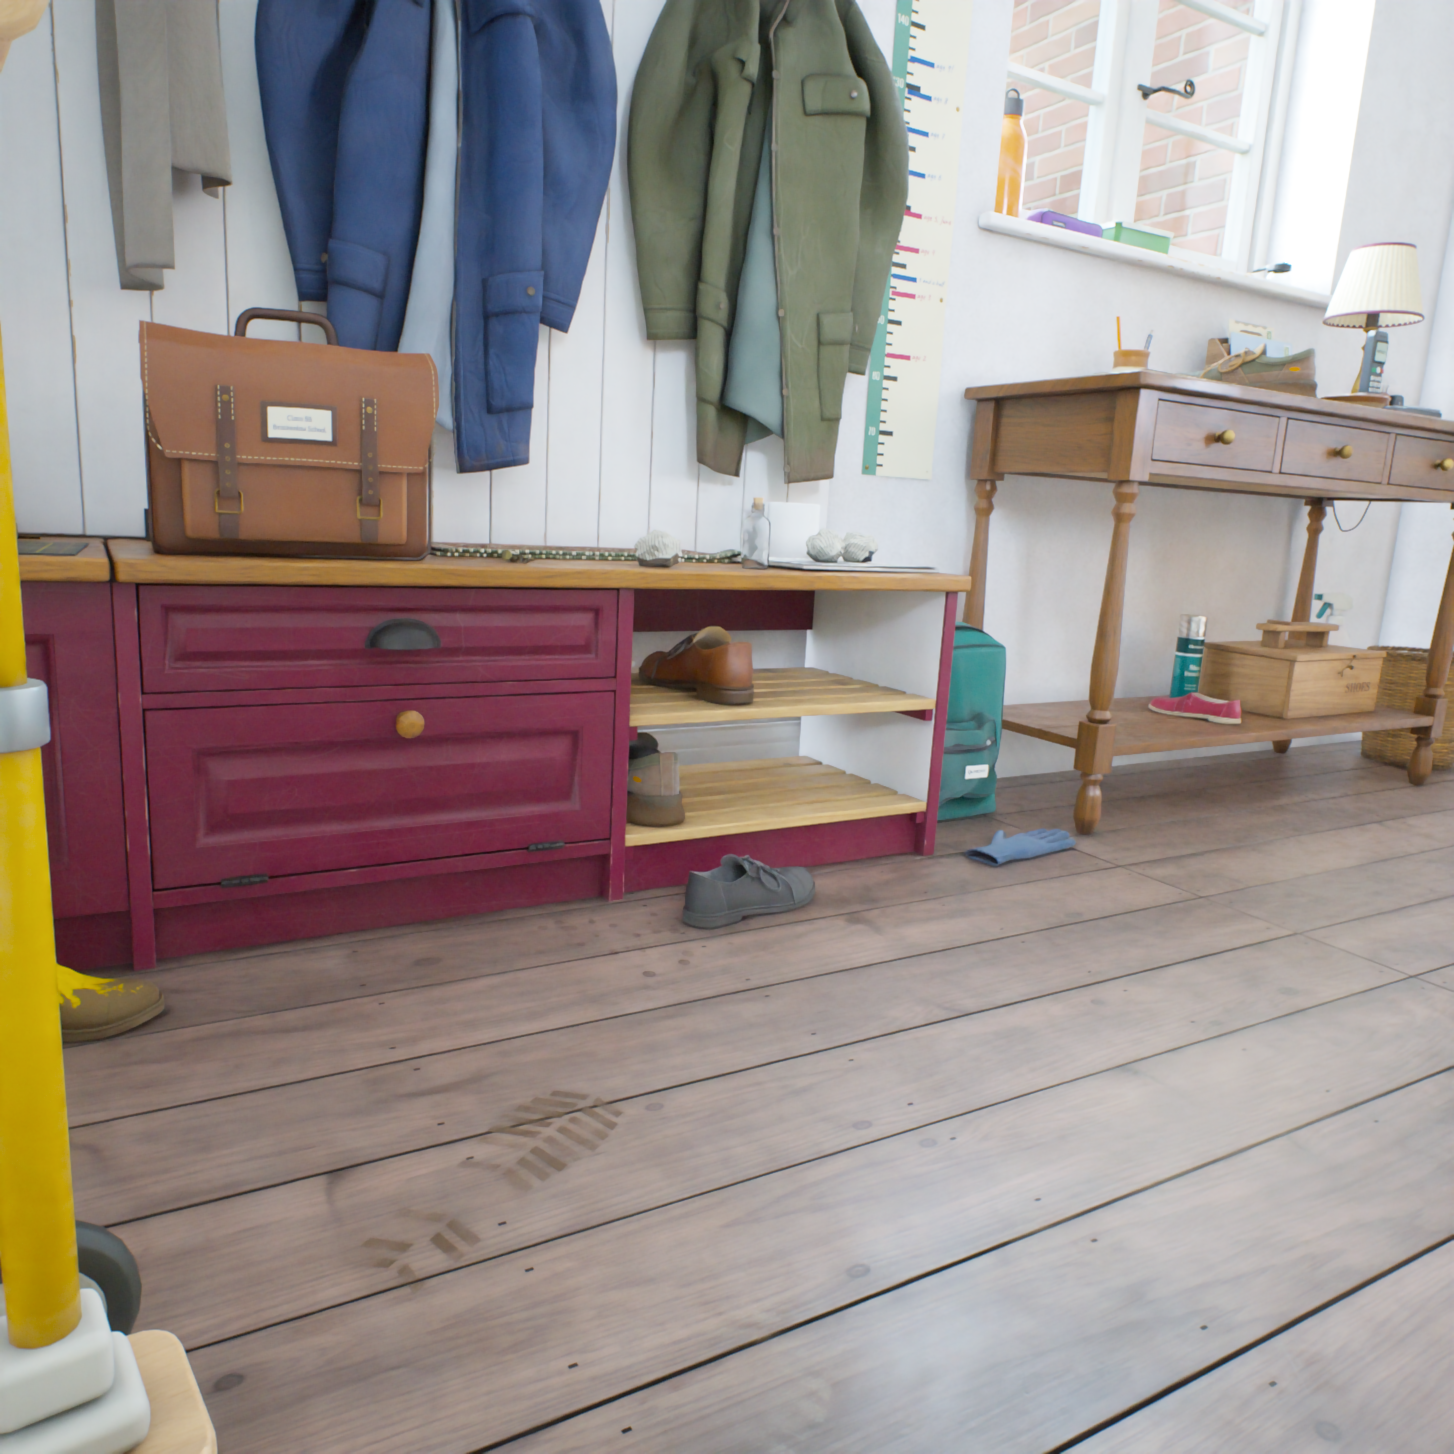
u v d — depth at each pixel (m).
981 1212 0.876
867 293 1.901
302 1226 0.816
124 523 1.464
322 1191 0.858
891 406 2.066
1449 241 2.840
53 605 1.116
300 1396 0.663
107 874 1.190
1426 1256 0.850
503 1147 0.929
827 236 1.816
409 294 1.508
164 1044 1.068
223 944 1.288
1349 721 2.347
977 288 2.114
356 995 1.194
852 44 1.794
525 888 1.471
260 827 1.267
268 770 1.256
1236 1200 0.910
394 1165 0.896
